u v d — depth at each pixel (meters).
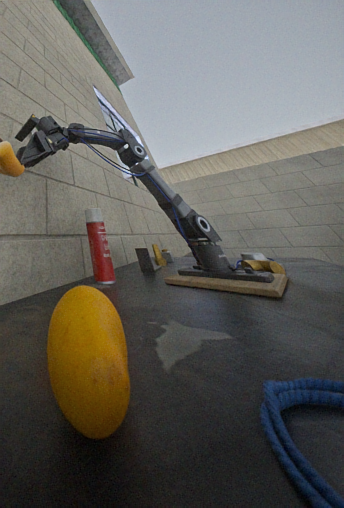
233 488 0.078
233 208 2.337
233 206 2.345
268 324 0.211
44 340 0.205
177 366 0.152
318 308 0.245
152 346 0.182
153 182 0.510
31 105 0.793
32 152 0.411
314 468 0.083
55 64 1.378
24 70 0.911
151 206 1.603
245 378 0.135
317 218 1.874
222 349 0.171
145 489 0.079
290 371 0.140
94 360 0.102
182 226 0.473
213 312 0.252
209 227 0.447
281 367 0.144
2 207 0.443
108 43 4.337
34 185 0.568
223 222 2.343
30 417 0.115
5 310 0.308
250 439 0.096
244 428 0.101
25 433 0.105
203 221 0.456
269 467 0.084
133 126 3.489
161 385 0.134
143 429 0.104
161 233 1.445
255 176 2.327
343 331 0.188
